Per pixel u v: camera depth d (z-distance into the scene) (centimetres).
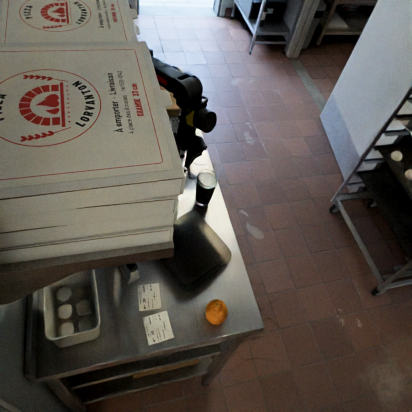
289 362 193.8
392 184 223.2
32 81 57.7
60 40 72.4
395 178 226.8
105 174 48.9
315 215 256.4
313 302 216.5
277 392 184.0
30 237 53.0
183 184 52.0
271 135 300.3
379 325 214.0
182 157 145.5
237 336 110.2
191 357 135.2
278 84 345.3
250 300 114.4
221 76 339.3
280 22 372.7
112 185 48.1
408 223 206.1
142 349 101.1
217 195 137.6
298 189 268.8
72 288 108.1
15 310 87.5
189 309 109.8
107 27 77.7
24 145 49.7
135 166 50.5
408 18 216.1
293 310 211.5
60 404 133.2
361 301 221.6
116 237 57.7
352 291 224.8
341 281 227.8
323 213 258.7
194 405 175.0
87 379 125.8
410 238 199.8
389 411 186.6
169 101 59.9
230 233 128.3
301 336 203.0
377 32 245.2
